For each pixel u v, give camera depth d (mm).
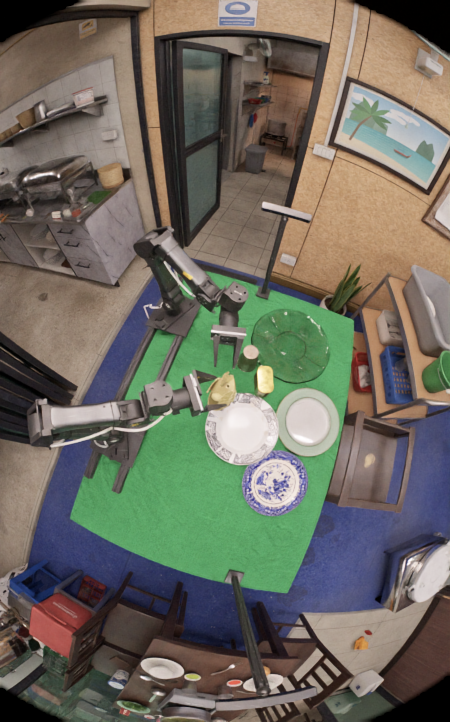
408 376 1293
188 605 1127
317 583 1189
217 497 793
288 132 3355
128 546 701
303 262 1793
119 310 1977
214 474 824
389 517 1362
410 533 1278
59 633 485
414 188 826
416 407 1225
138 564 1245
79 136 1104
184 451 853
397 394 1253
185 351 1000
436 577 762
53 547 1214
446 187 666
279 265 1927
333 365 996
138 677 377
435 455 1534
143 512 759
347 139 783
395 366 1322
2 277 2186
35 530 1246
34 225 1728
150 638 701
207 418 878
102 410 536
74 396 1684
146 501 776
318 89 565
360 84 418
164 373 930
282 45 1304
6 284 2135
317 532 1359
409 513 1355
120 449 801
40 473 1438
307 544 718
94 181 1490
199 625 1048
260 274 2163
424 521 1304
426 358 967
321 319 1082
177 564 685
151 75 645
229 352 1004
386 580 1050
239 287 661
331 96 578
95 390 1709
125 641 666
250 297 1112
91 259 1683
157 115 950
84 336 1878
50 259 1972
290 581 656
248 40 895
